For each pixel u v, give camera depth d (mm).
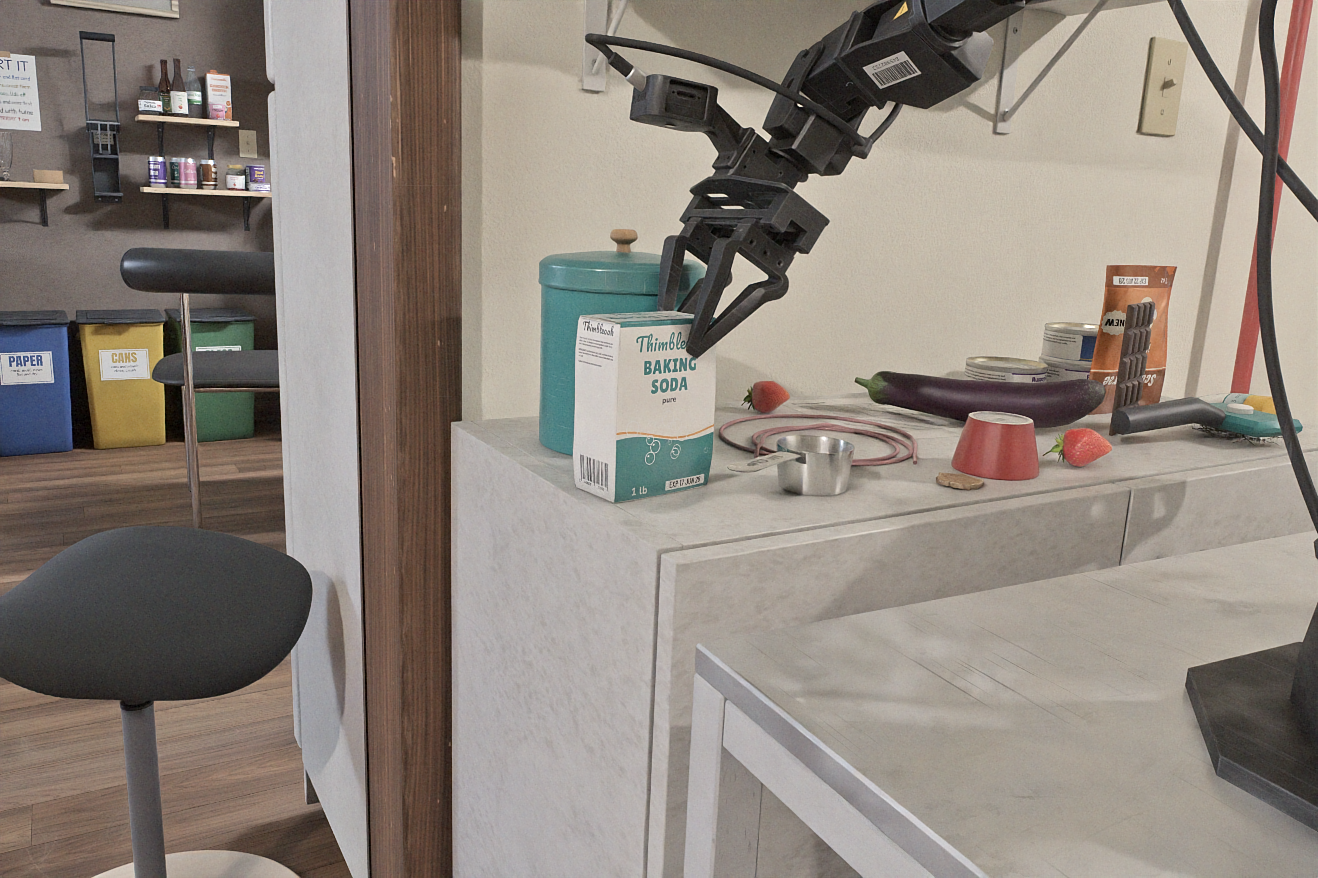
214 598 1246
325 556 1429
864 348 1129
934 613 559
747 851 517
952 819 369
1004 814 374
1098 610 574
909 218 1121
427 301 852
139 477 3683
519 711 784
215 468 3843
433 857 970
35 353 3837
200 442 4216
